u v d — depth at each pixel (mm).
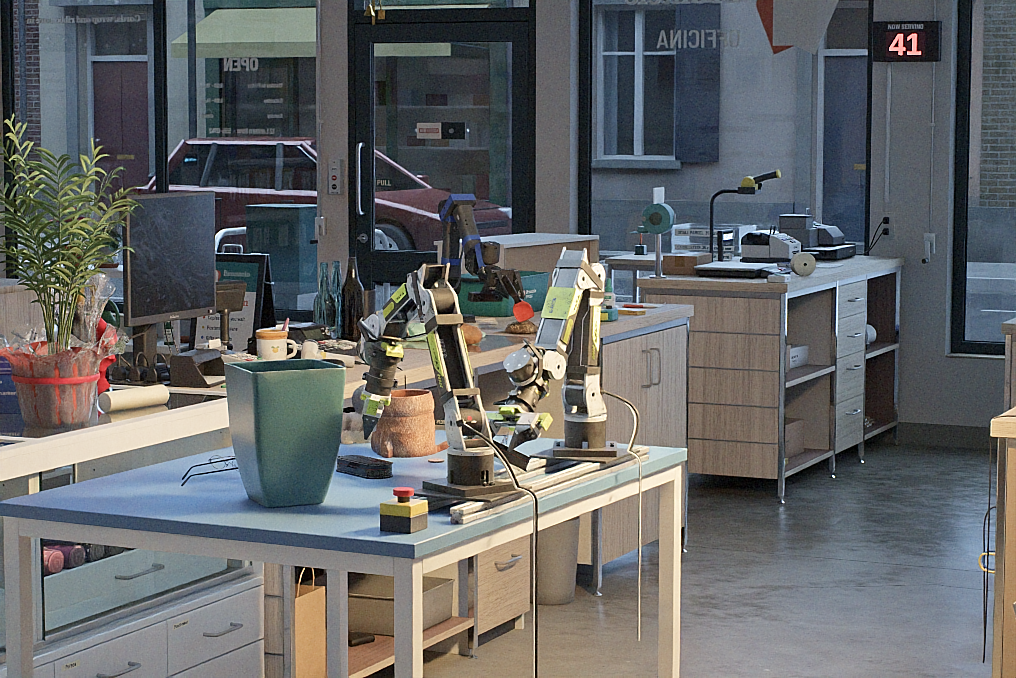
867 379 11522
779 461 9802
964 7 11333
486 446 4580
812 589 8082
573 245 9810
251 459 4586
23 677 4682
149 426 5490
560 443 5123
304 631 6165
